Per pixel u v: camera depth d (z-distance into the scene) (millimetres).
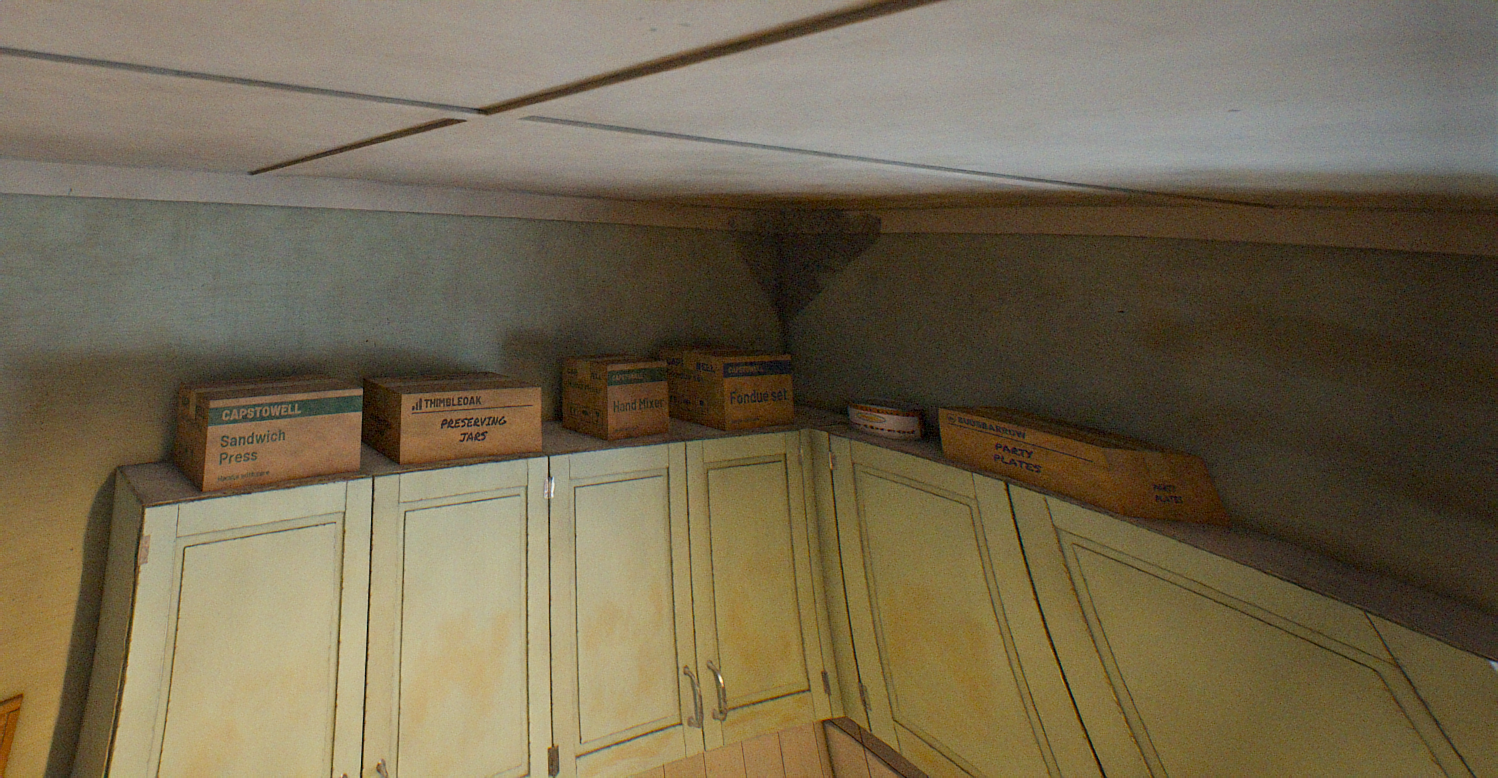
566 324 2412
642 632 2017
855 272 2653
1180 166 1369
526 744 1835
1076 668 1922
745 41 670
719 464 2214
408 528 1751
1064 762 1959
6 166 1705
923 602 2131
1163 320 2063
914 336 2481
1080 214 2145
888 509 2197
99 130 1283
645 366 2223
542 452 1967
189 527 1538
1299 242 1941
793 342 2826
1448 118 969
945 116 984
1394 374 1888
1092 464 1904
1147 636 1844
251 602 1579
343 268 2087
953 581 2077
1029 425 2033
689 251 2691
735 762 2503
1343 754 1727
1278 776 1774
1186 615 1806
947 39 655
